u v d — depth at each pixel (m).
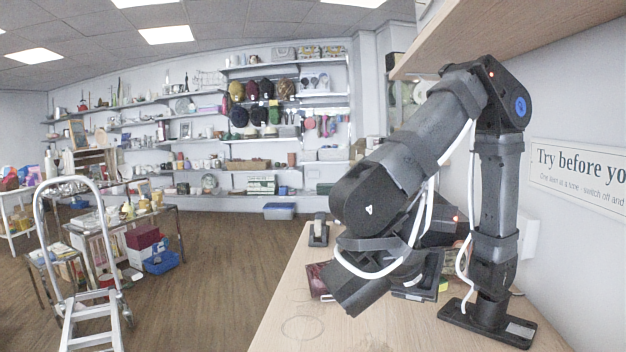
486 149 0.368
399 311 0.525
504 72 0.312
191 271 2.343
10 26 1.595
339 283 0.315
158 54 3.617
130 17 2.215
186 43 3.348
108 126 3.845
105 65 3.612
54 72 3.283
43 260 1.357
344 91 3.714
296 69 3.739
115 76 4.080
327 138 3.844
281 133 3.558
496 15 0.325
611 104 0.276
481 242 0.409
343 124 3.788
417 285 0.385
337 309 0.550
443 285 0.574
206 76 3.898
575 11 0.252
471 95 0.314
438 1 0.996
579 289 0.335
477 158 0.801
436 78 0.917
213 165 3.857
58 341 1.225
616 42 0.246
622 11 0.212
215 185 4.038
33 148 4.092
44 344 1.165
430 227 0.393
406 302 0.553
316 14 2.763
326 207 3.999
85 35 2.348
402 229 0.337
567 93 0.374
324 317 0.525
